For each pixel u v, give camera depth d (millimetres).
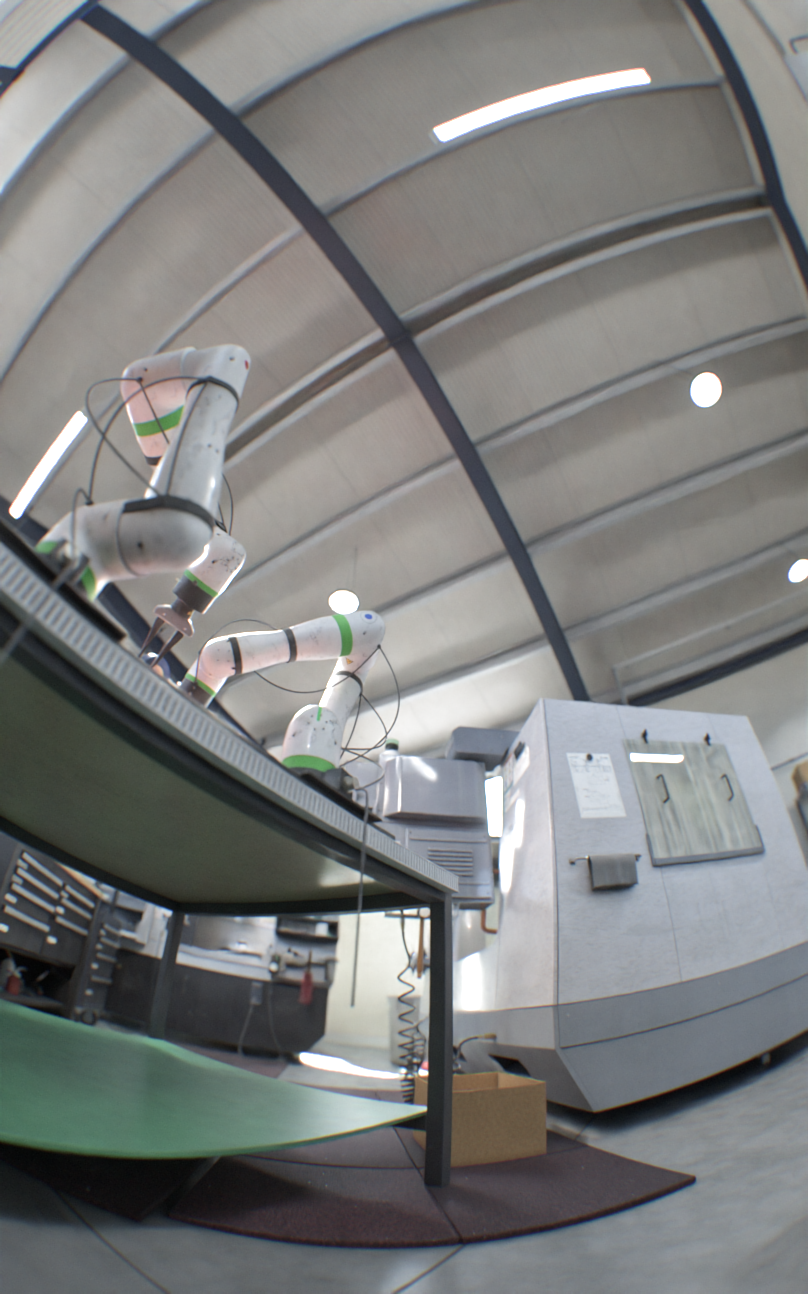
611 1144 714
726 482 3920
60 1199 220
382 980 4931
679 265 2755
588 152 2092
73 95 1038
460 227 2809
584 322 3323
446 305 3435
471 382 3854
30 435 3855
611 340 3372
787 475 3680
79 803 911
